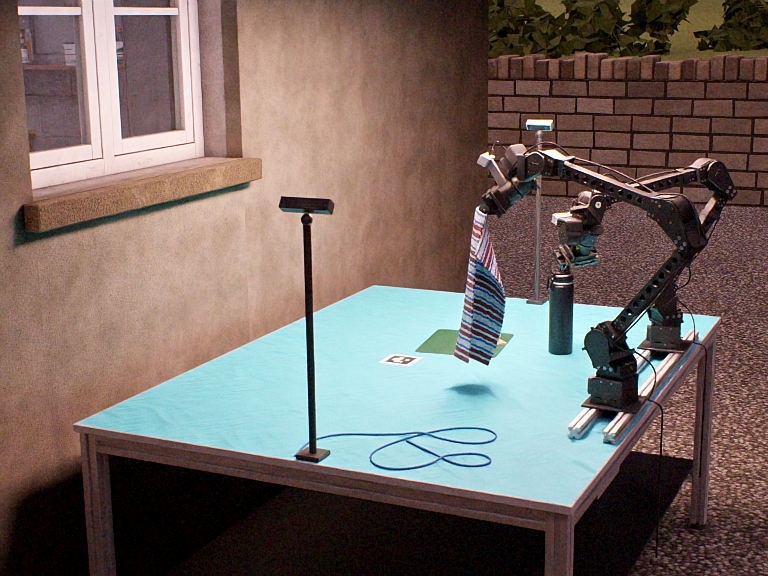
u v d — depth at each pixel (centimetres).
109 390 329.2
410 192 511.1
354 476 265.9
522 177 304.4
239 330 390.3
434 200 537.0
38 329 300.3
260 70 388.9
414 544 347.5
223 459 281.9
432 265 541.3
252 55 383.5
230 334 385.4
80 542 323.0
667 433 506.9
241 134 381.6
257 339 376.7
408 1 492.5
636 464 407.8
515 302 422.0
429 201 531.6
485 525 360.0
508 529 357.0
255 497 409.3
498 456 273.4
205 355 372.7
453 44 542.4
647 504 374.1
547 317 400.3
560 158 298.9
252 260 394.2
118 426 296.8
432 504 259.9
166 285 350.1
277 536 354.0
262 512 371.4
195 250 362.6
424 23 509.8
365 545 347.2
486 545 346.3
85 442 299.6
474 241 312.0
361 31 454.7
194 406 311.6
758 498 437.4
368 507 374.3
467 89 563.5
